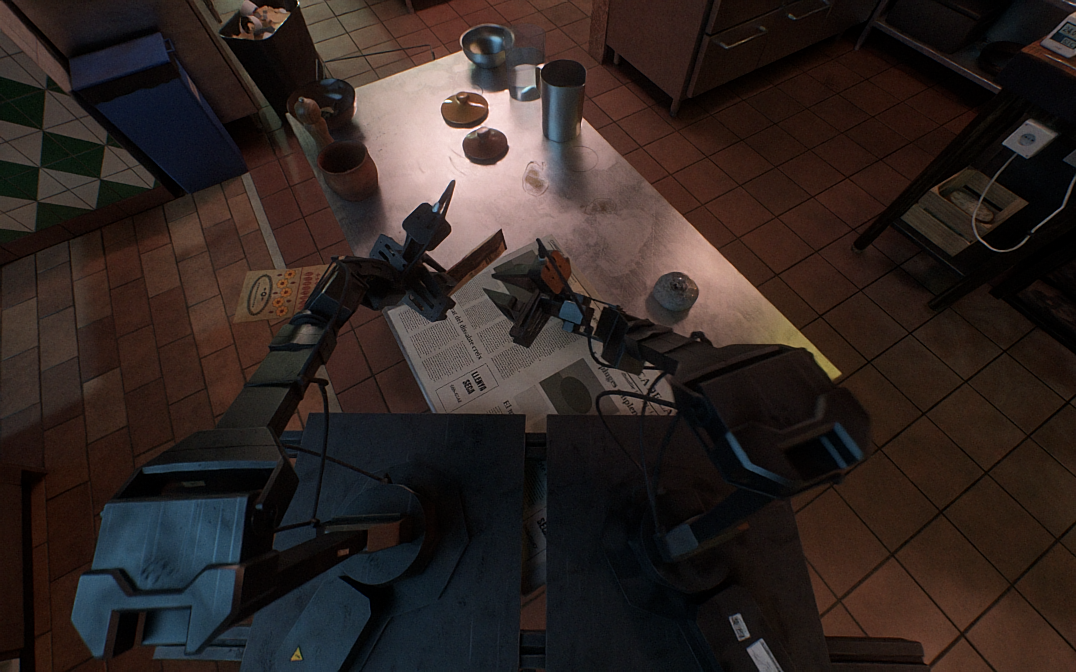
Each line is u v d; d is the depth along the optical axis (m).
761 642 0.546
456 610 0.615
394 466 0.703
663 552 0.535
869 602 1.377
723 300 0.901
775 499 0.306
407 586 0.623
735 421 0.296
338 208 1.050
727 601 0.568
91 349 1.877
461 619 0.610
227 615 0.246
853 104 2.530
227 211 2.243
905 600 1.377
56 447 1.677
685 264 0.947
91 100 1.806
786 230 2.096
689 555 0.519
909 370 1.742
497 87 1.261
